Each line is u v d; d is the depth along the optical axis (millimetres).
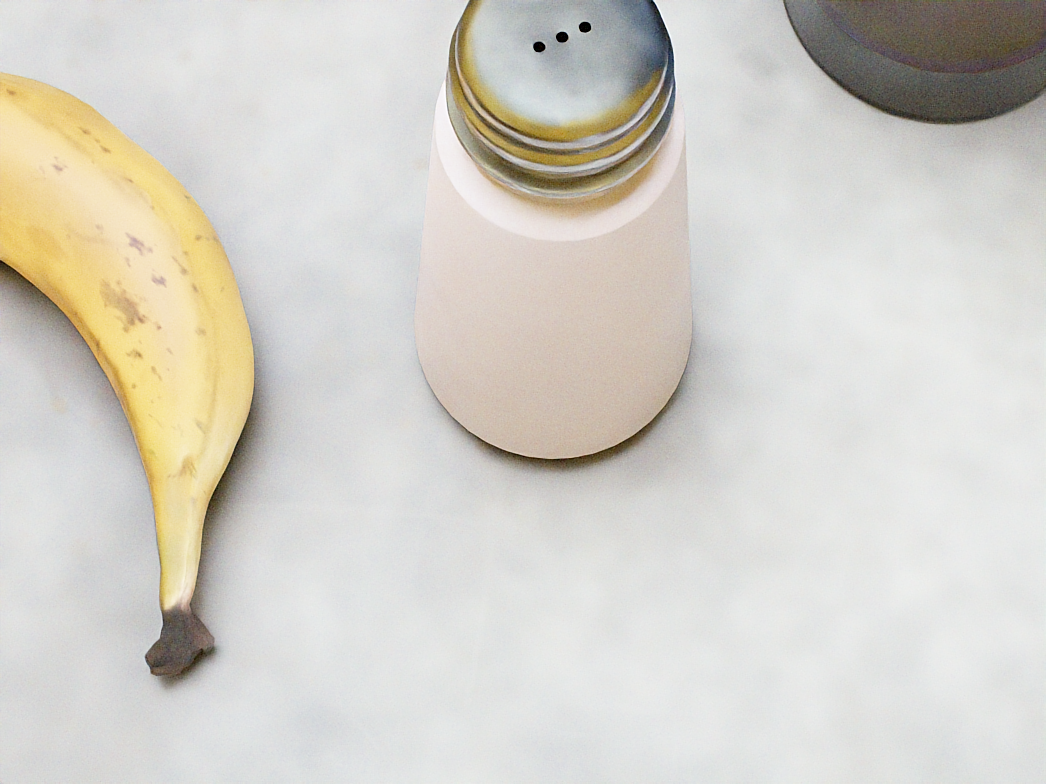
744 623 527
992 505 537
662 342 516
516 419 524
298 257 561
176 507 520
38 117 535
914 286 557
